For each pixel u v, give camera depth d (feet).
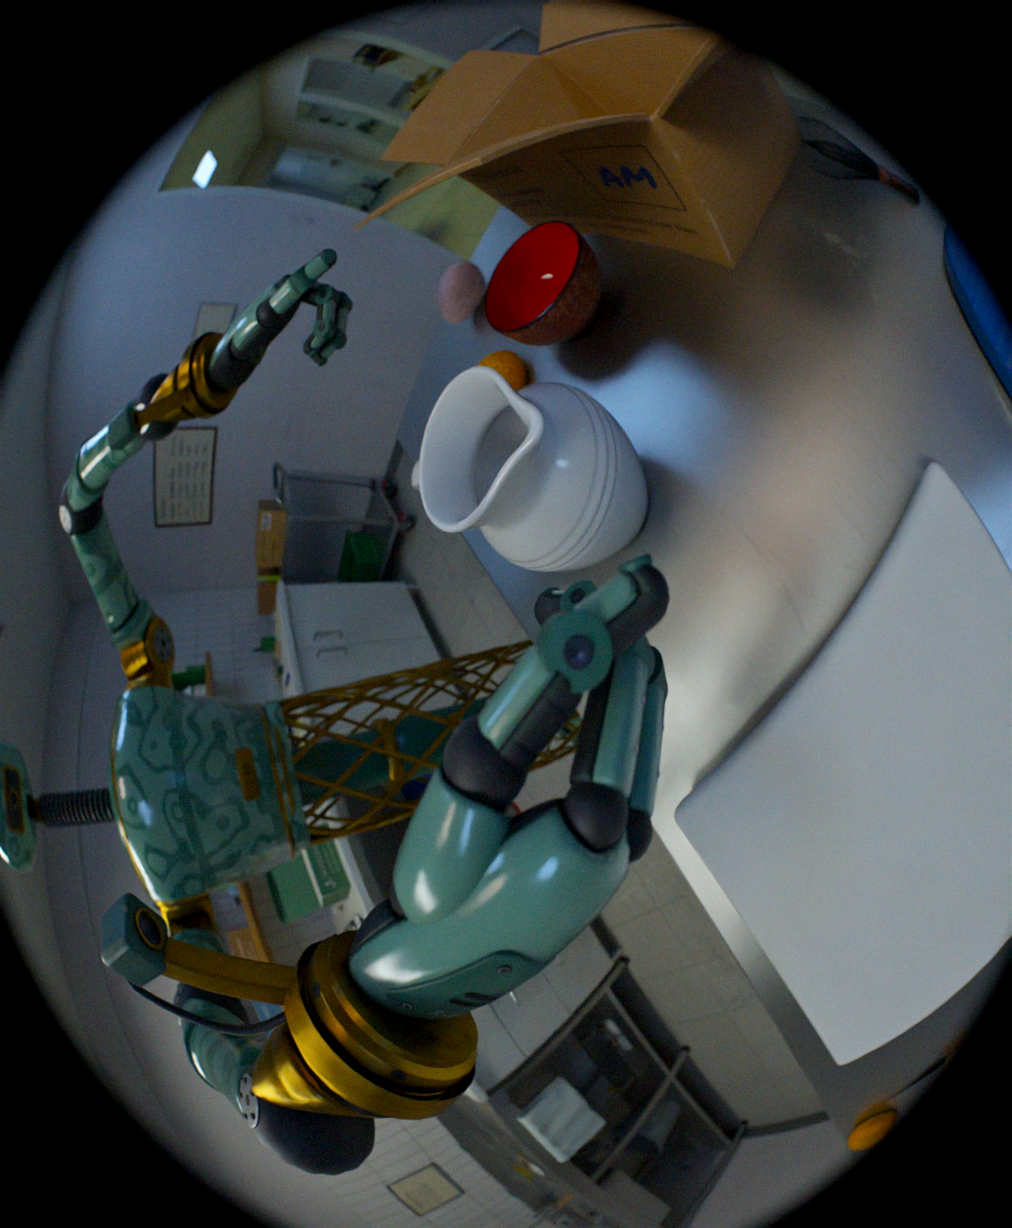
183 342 2.782
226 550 5.993
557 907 0.201
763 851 0.518
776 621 0.593
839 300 0.329
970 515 0.187
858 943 0.323
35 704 1.587
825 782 0.437
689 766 0.751
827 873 0.412
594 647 0.223
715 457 0.646
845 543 0.466
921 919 0.214
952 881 0.175
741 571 0.639
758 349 0.517
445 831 0.214
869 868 0.345
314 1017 0.180
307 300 0.469
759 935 0.501
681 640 0.753
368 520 6.150
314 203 2.538
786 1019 0.469
